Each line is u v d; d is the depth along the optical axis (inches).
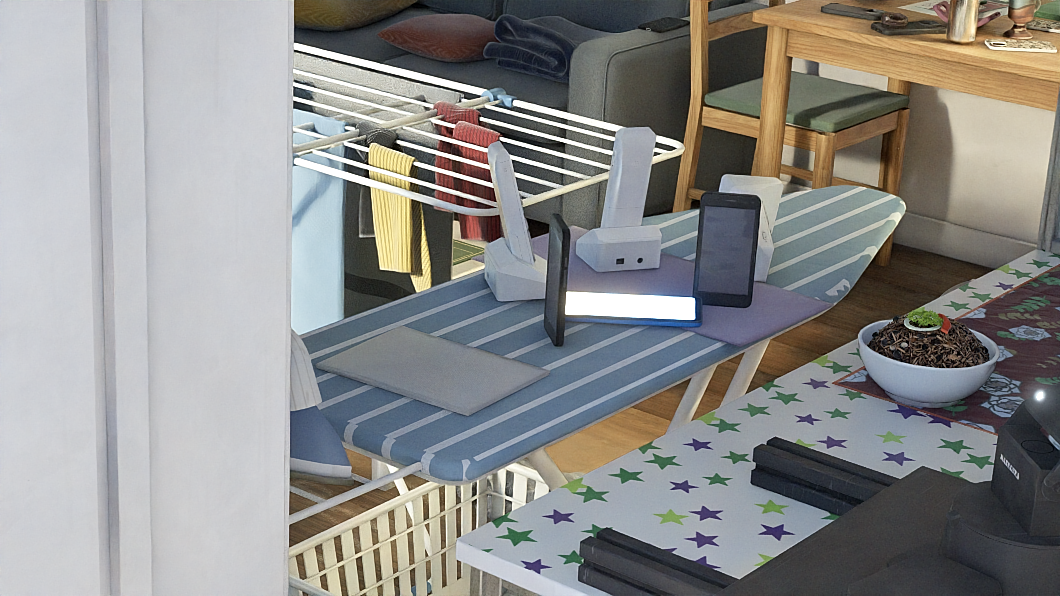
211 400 59.56
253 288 59.79
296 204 123.53
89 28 52.39
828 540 70.04
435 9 236.43
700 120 204.41
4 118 48.39
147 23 53.92
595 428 168.34
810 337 191.07
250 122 57.95
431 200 106.95
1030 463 63.66
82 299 51.92
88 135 53.27
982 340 88.38
